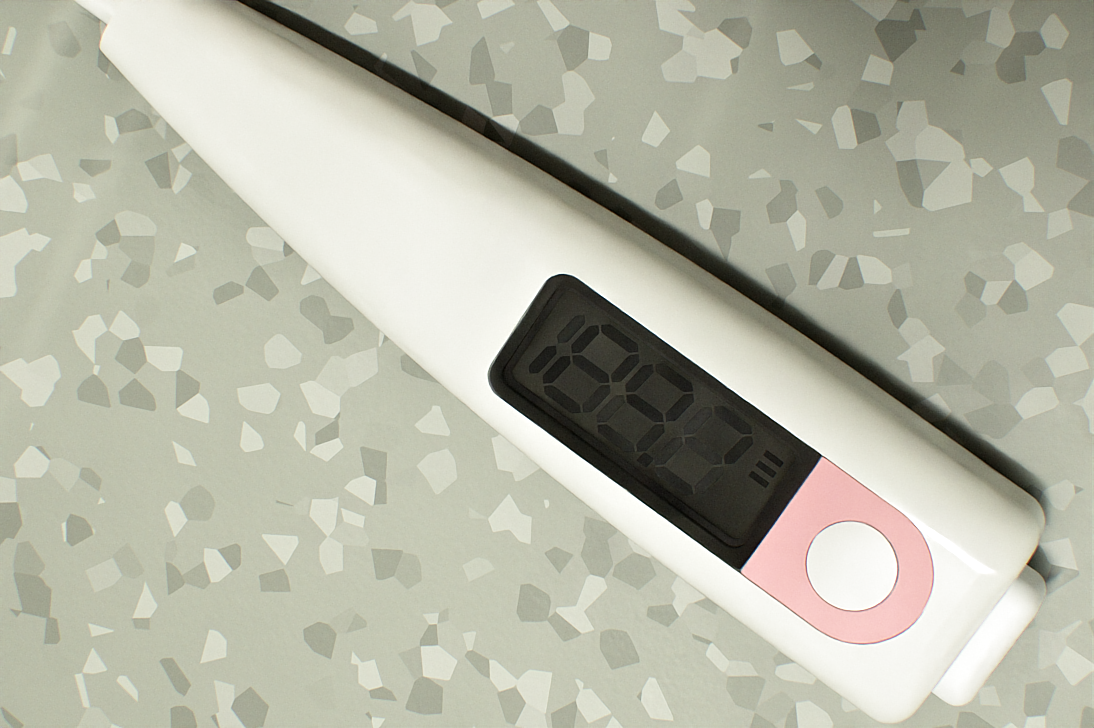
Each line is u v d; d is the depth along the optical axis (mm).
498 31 250
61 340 266
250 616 266
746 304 243
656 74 247
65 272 264
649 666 256
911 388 246
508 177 243
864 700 240
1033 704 248
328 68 247
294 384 261
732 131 246
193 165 259
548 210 241
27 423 268
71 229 264
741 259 248
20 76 262
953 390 245
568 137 250
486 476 257
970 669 239
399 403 258
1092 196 239
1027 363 243
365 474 260
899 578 237
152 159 260
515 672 260
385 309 245
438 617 261
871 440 236
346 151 243
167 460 265
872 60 242
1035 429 244
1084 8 236
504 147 251
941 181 242
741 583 240
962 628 236
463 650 261
